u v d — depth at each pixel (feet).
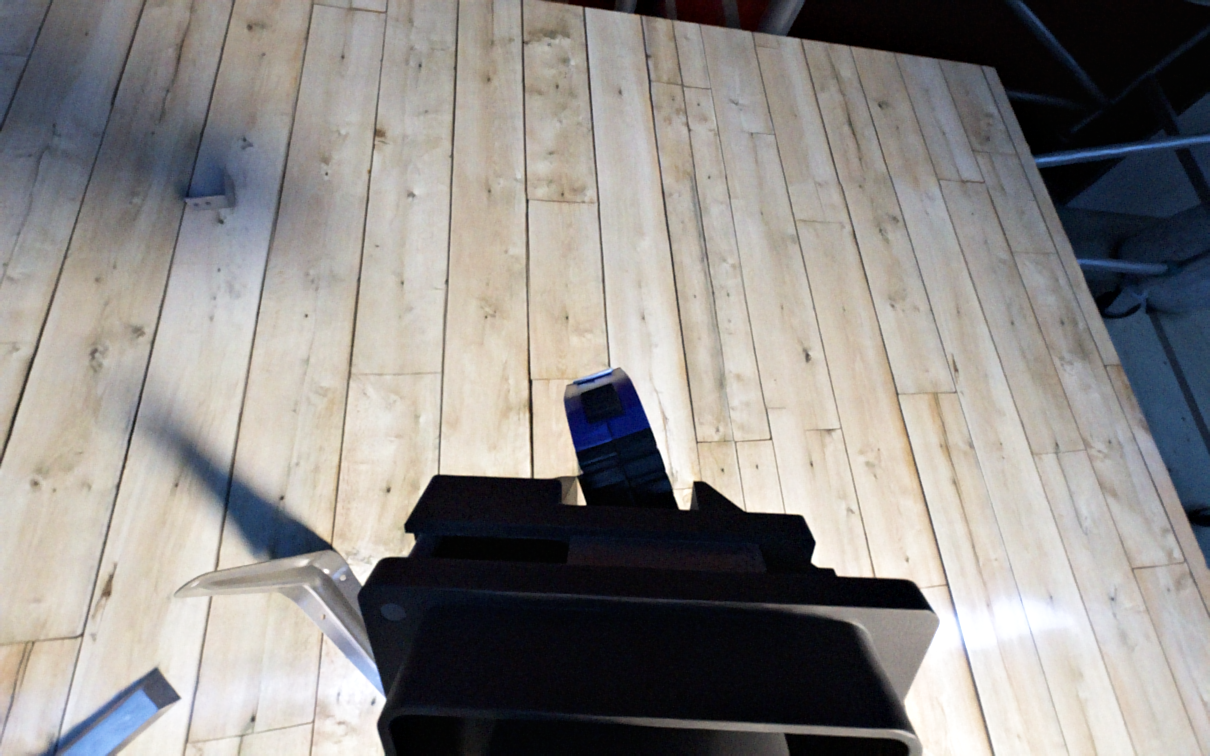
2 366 1.154
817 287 1.699
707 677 0.254
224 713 1.028
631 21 1.953
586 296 1.513
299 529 1.163
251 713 1.037
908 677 0.307
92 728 0.965
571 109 1.745
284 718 1.045
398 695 0.244
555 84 1.769
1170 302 6.087
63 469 1.112
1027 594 1.474
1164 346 6.126
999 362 1.747
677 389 1.471
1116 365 1.853
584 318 1.488
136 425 1.168
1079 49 5.583
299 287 1.350
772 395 1.526
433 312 1.401
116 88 1.437
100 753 0.954
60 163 1.334
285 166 1.460
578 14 1.908
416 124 1.598
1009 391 1.713
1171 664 1.491
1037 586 1.489
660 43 1.944
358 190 1.481
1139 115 6.549
